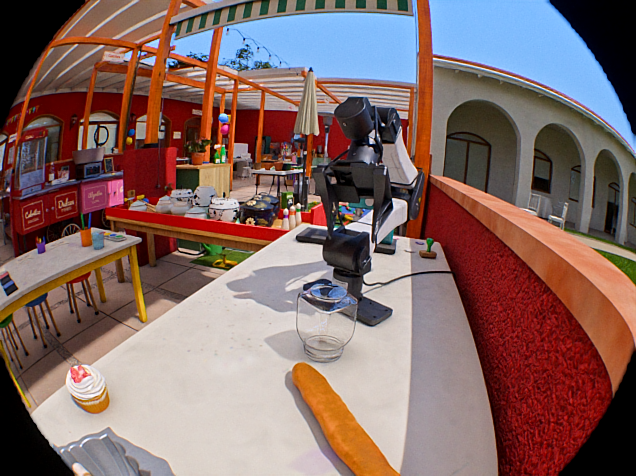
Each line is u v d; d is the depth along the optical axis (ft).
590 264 0.742
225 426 0.981
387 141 1.951
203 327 1.647
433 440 0.937
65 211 8.004
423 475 0.767
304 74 20.832
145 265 8.596
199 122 49.085
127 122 12.702
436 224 4.911
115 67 14.253
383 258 3.073
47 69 8.744
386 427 1.033
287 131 47.290
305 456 0.884
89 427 0.717
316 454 0.896
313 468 0.829
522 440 0.721
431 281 2.547
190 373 1.251
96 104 21.894
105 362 1.156
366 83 23.019
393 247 3.218
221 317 1.780
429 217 6.153
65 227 8.019
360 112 1.557
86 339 4.538
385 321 1.876
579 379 0.523
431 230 5.533
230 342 1.544
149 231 6.426
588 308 0.567
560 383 0.641
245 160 35.630
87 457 0.442
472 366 1.395
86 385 0.791
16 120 10.538
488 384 1.344
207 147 11.704
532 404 0.786
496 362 1.331
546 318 0.904
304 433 0.997
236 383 1.240
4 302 1.926
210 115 11.379
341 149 45.814
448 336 1.700
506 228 1.477
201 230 5.809
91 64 13.086
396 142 1.959
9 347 2.718
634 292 0.450
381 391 1.252
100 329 5.005
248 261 2.738
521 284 1.238
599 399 0.328
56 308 5.172
